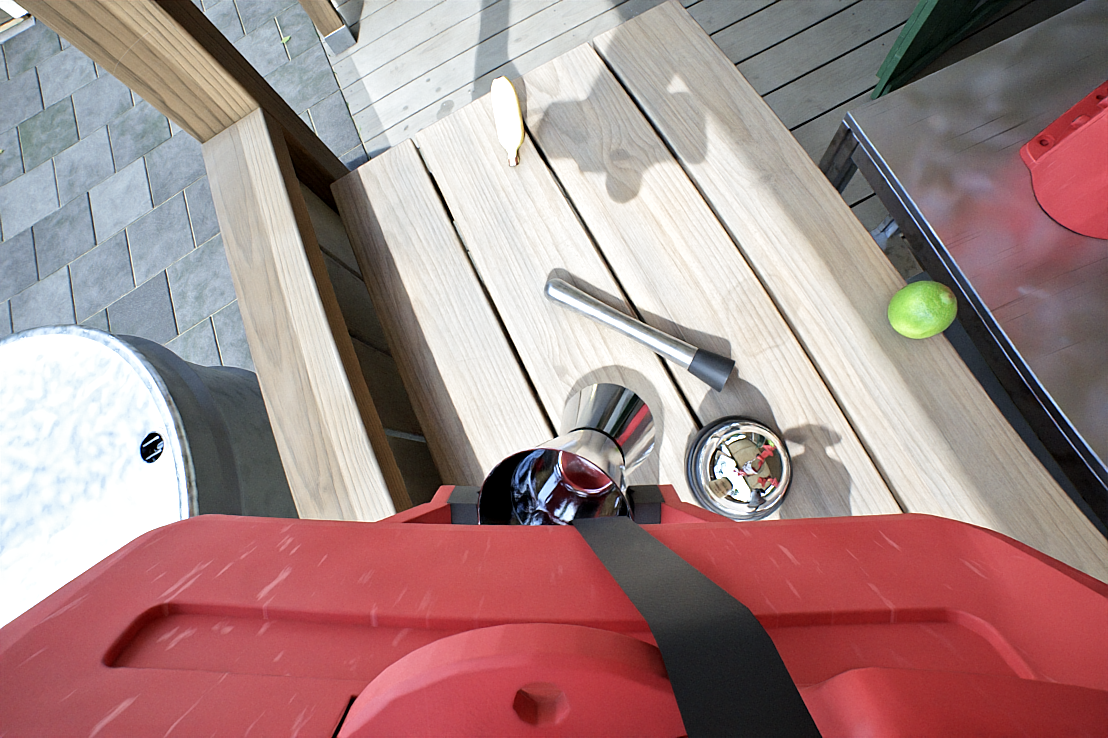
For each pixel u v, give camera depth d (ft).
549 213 1.891
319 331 1.543
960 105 2.007
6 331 6.236
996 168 1.917
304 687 0.221
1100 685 0.207
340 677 0.238
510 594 0.298
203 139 1.856
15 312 6.284
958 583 0.283
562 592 0.299
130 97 6.891
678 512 0.470
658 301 1.734
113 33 1.436
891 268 1.604
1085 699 0.171
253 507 2.253
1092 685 0.208
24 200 6.801
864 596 0.277
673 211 1.802
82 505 2.076
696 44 1.955
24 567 2.056
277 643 0.262
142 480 2.045
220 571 0.317
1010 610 0.257
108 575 0.308
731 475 1.363
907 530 0.347
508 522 0.534
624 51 2.010
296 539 0.362
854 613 0.265
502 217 1.925
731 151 1.813
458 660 0.187
